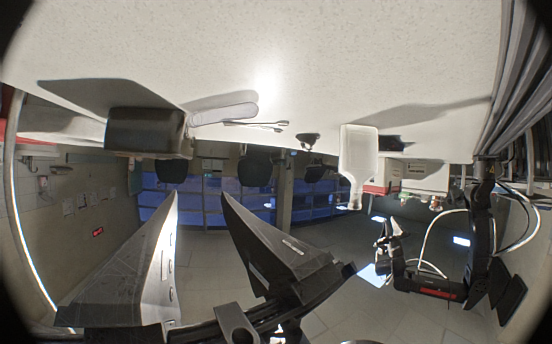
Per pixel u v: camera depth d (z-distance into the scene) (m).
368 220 4.966
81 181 0.768
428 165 0.553
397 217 4.893
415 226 3.581
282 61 0.096
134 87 0.092
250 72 0.113
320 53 0.081
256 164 3.043
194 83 0.120
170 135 0.178
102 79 0.054
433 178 0.518
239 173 2.939
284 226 3.786
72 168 0.571
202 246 2.667
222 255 2.509
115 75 0.060
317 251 0.057
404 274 0.264
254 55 0.088
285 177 3.746
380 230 3.840
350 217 5.522
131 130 0.137
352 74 0.099
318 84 0.128
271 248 0.054
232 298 1.413
